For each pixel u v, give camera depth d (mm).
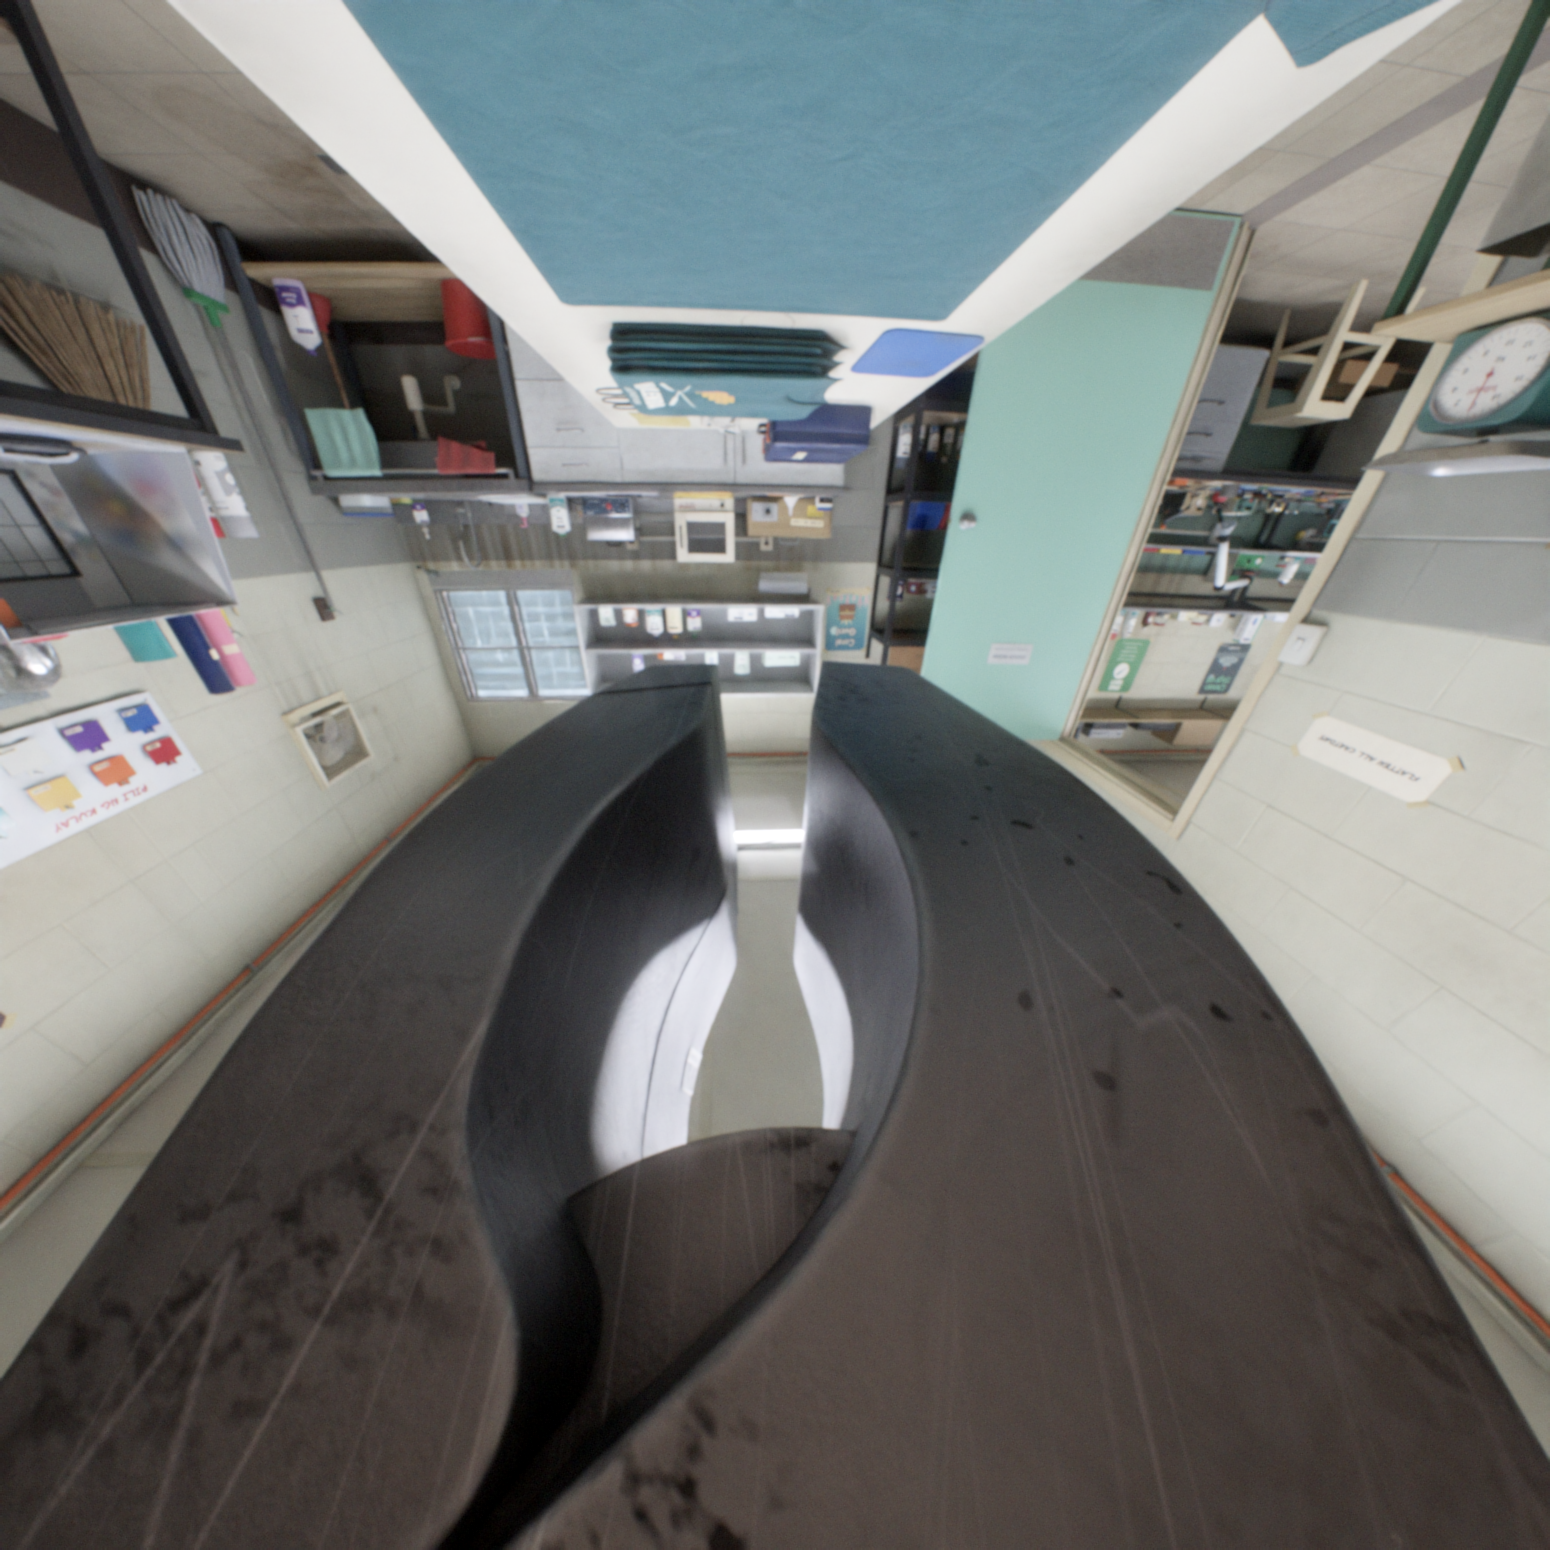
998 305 536
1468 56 940
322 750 2168
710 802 67
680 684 67
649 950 60
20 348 1135
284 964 1842
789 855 2556
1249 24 223
